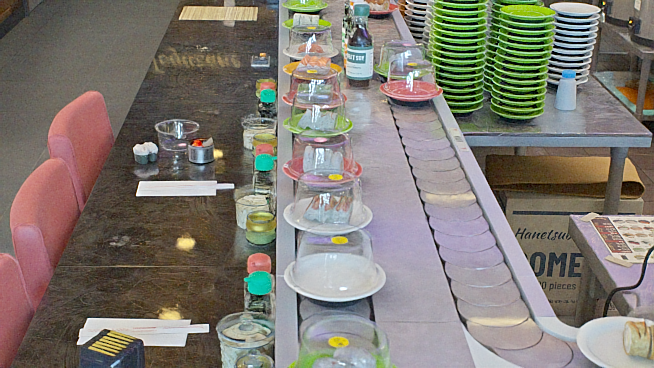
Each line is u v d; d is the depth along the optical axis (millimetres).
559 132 2672
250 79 3668
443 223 1710
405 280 1502
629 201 2876
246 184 2713
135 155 2851
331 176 1657
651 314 1623
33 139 5139
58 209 2490
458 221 1720
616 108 2884
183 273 2216
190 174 2773
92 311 2050
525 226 2904
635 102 5434
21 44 6942
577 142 2681
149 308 2067
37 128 5301
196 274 2213
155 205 2566
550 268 2956
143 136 3058
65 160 2761
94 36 7208
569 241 2922
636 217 1986
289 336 1342
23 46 6899
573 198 2881
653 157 5097
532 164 3034
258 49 4080
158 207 2554
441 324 1381
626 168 2970
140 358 1826
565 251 2935
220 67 3812
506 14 2649
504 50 2701
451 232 1676
